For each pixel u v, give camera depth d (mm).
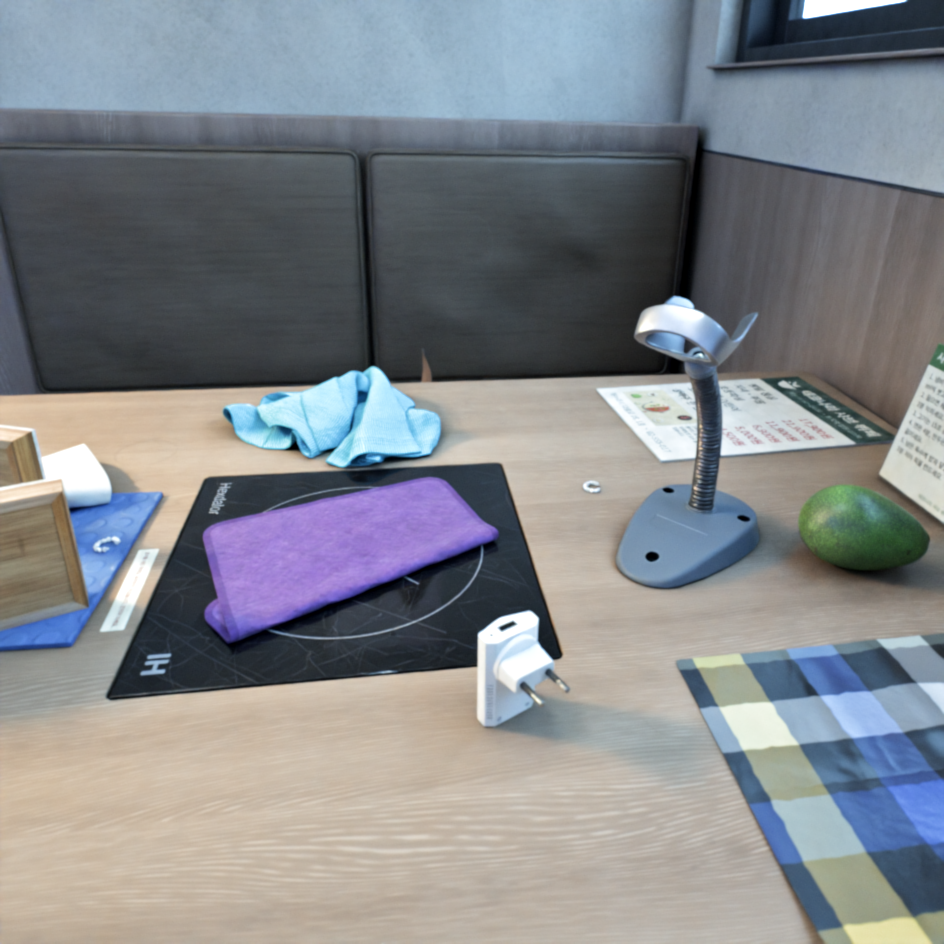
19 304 1353
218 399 945
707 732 468
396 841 395
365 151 1377
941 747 458
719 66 1362
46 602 541
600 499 735
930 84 864
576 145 1430
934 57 856
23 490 518
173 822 402
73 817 403
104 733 456
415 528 669
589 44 1513
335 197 1360
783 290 1204
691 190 1499
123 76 1410
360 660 519
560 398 976
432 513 694
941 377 728
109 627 544
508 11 1468
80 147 1271
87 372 1410
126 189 1297
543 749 453
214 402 935
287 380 1478
